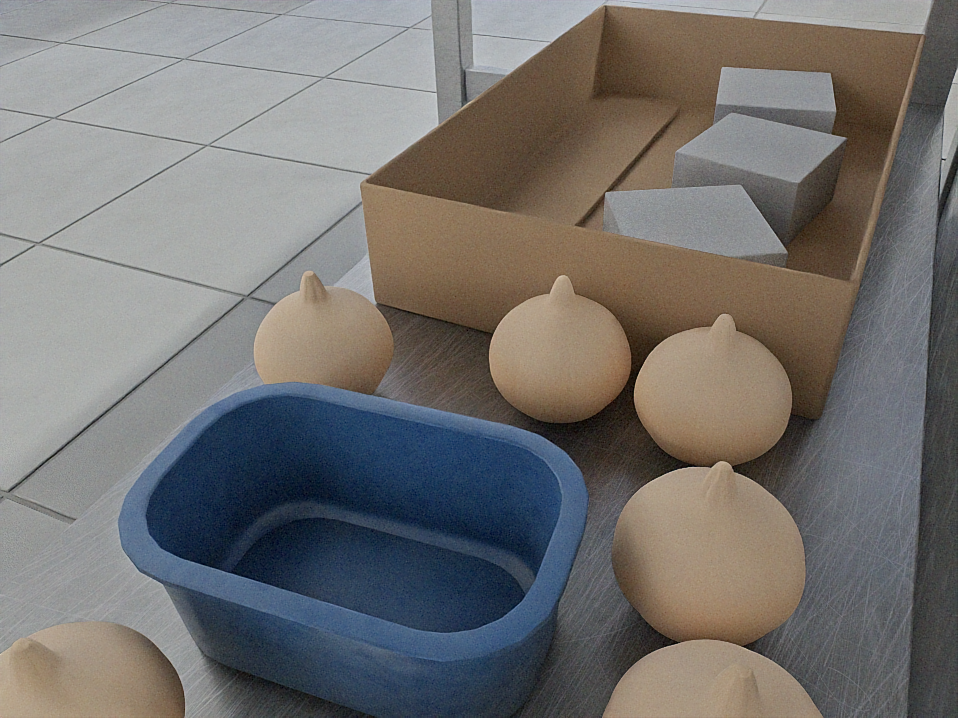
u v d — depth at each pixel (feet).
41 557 1.261
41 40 5.338
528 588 1.166
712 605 0.978
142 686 0.896
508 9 5.506
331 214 3.260
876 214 1.447
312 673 1.002
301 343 1.371
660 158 2.290
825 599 1.152
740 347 1.264
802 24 2.345
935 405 2.048
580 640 1.115
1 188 3.559
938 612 1.481
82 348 2.599
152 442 2.240
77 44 5.223
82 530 1.301
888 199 2.081
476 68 3.204
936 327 2.353
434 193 1.886
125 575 1.228
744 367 1.247
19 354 2.585
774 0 5.453
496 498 1.163
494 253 1.559
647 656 0.914
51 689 0.847
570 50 2.405
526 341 1.348
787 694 0.838
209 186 3.502
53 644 0.900
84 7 5.937
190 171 3.630
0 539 1.985
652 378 1.298
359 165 3.617
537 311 1.373
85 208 3.379
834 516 1.270
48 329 2.690
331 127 3.975
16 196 3.491
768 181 1.823
